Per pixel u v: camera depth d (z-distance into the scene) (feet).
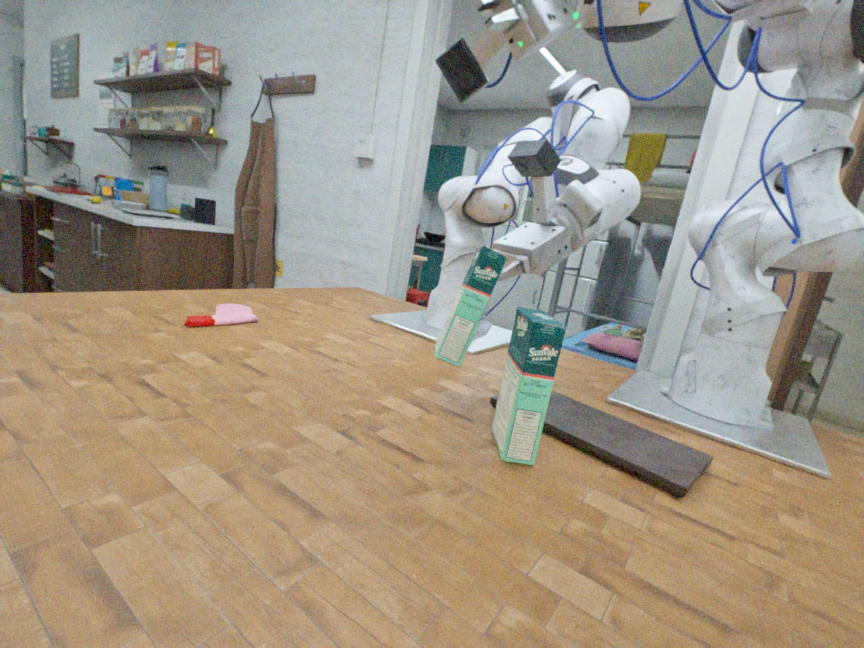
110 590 0.934
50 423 1.492
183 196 8.720
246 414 1.779
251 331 2.872
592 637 1.019
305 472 1.460
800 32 2.251
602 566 1.256
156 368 2.067
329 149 6.223
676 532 1.476
